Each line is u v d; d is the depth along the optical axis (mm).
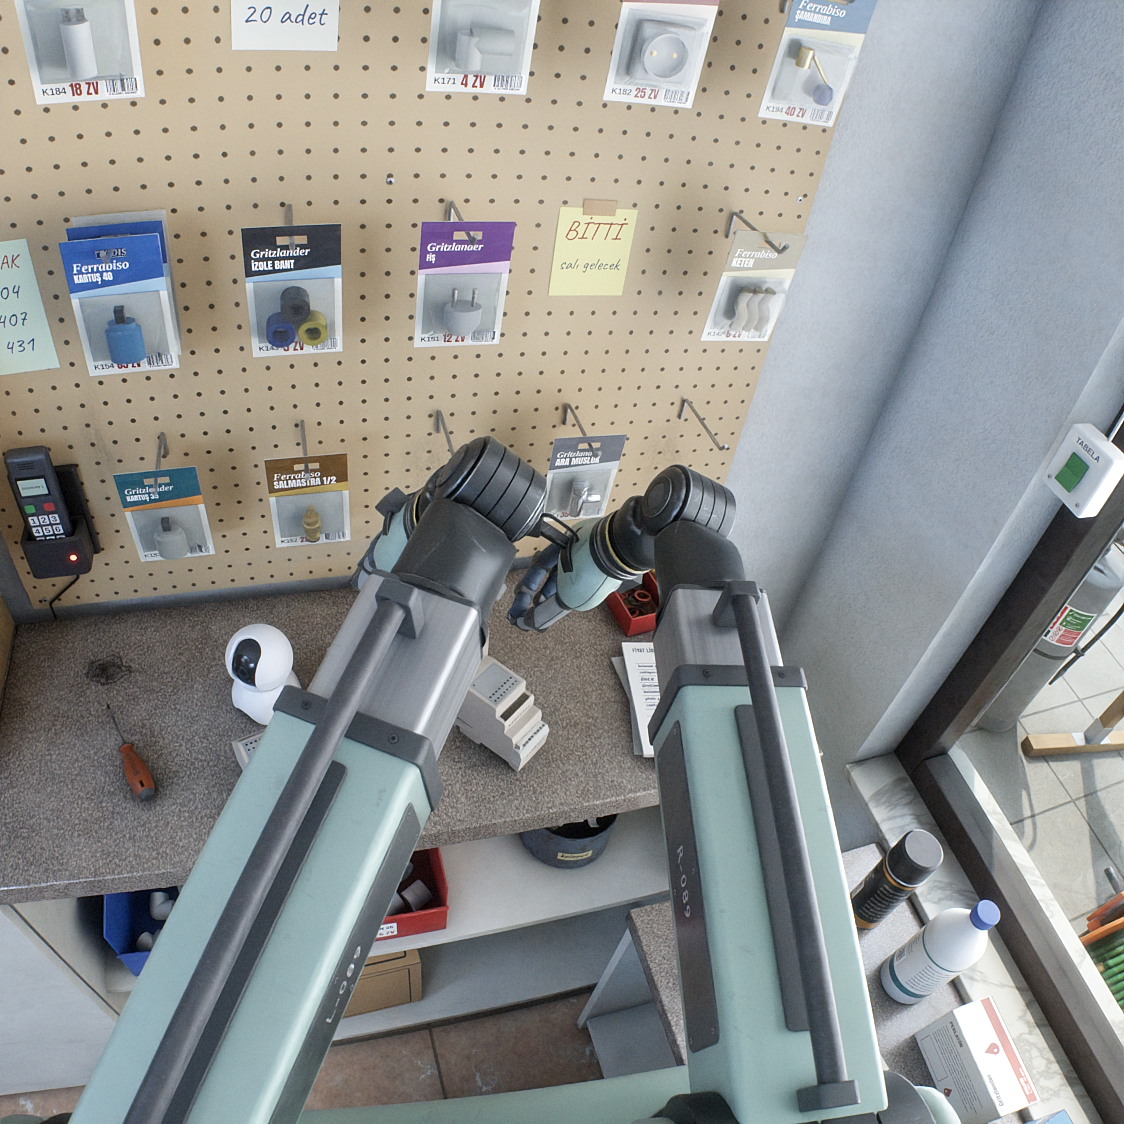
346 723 393
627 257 859
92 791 819
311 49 624
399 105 682
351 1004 1353
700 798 464
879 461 1191
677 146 782
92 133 614
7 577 934
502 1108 497
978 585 1049
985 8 758
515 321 880
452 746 934
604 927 1606
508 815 880
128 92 545
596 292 880
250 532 978
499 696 888
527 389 949
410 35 640
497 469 527
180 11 570
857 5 633
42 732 857
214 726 904
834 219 915
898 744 1347
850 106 814
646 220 834
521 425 983
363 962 416
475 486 522
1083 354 816
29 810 788
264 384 845
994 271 921
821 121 722
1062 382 851
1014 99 835
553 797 904
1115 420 875
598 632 1089
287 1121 353
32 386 757
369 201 739
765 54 731
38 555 838
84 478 852
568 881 1272
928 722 1266
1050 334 856
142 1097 291
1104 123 731
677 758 504
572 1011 1564
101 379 779
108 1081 315
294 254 673
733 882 434
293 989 347
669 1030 1017
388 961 1290
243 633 871
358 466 957
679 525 612
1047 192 821
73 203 650
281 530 894
